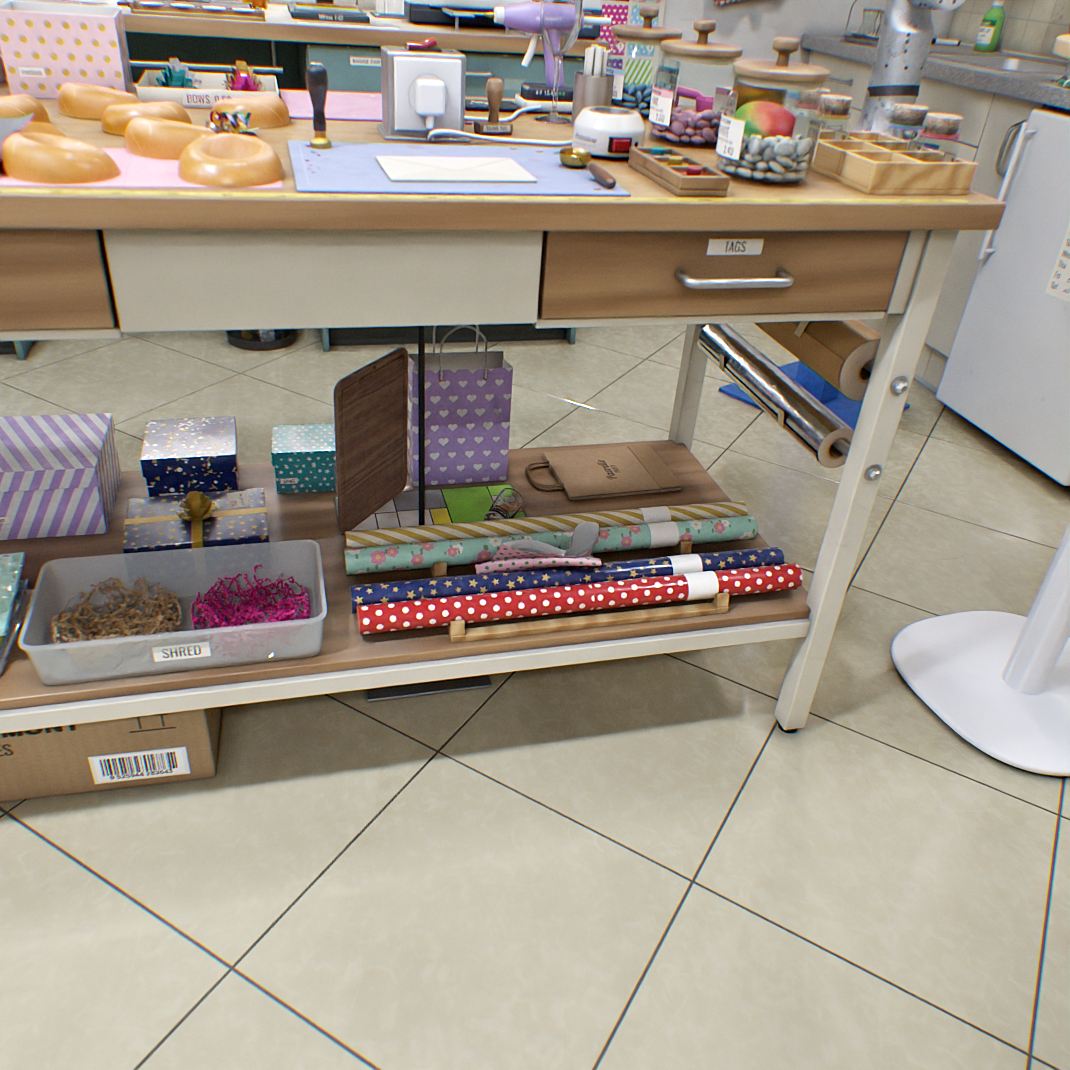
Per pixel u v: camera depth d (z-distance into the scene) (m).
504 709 1.614
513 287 1.054
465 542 1.481
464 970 1.204
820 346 1.350
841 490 1.374
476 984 1.189
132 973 1.172
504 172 1.045
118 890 1.271
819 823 1.449
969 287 2.698
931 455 2.578
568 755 1.533
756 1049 1.145
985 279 2.581
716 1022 1.169
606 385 2.837
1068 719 1.667
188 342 2.895
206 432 1.626
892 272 1.164
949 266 2.770
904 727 1.646
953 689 1.714
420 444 1.481
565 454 1.853
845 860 1.393
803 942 1.273
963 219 1.112
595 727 1.592
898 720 1.660
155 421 1.647
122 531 1.536
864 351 1.298
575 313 1.086
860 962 1.254
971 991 1.230
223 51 2.878
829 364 1.329
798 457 2.513
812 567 2.060
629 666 1.734
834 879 1.363
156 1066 1.081
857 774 1.543
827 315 1.183
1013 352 2.503
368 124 1.275
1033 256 2.414
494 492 1.720
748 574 1.462
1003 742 1.605
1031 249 2.418
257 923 1.241
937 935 1.297
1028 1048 1.172
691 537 1.572
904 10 2.268
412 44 1.171
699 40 1.259
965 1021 1.196
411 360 1.646
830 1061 1.139
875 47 3.056
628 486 1.760
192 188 0.914
